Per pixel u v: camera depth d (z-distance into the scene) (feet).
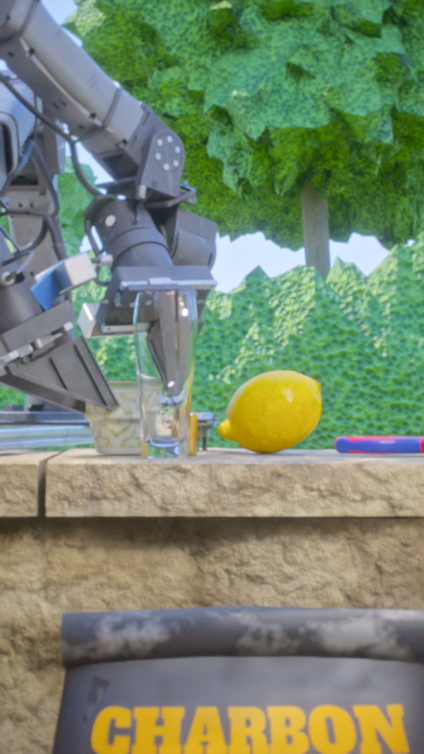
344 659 2.936
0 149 3.686
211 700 2.865
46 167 4.224
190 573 3.488
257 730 2.826
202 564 3.504
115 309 3.806
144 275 3.764
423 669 2.947
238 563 3.468
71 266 3.644
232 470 3.409
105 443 3.743
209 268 4.174
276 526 3.486
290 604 3.468
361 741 2.822
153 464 3.403
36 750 3.435
